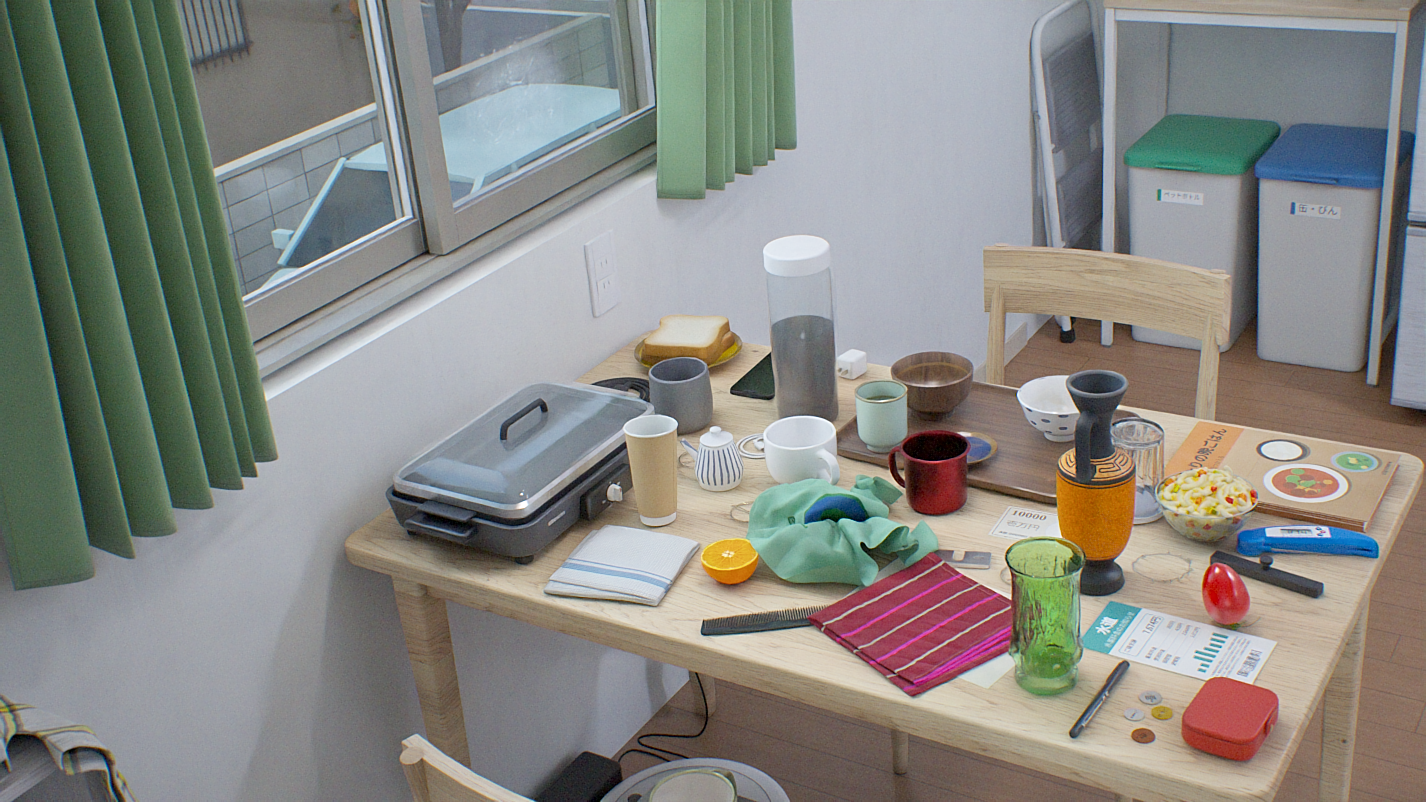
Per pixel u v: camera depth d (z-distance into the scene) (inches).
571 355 102.83
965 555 80.32
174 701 79.85
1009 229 160.07
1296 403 151.68
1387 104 158.77
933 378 95.49
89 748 60.17
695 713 117.54
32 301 65.50
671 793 76.29
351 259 90.31
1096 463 74.23
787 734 114.54
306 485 85.12
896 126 136.08
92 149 67.86
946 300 150.01
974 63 147.23
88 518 72.43
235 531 81.49
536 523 82.30
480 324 94.93
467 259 94.99
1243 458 85.69
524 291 97.89
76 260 67.83
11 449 67.86
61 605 73.48
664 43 104.24
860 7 127.71
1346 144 154.38
